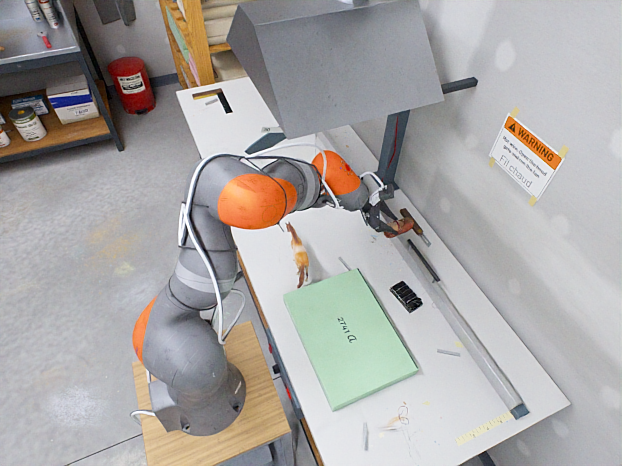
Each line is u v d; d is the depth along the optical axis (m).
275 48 1.077
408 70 1.184
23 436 1.992
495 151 1.279
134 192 3.042
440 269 1.588
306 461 1.947
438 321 1.448
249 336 1.420
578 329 1.190
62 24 2.853
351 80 1.136
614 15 0.855
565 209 1.108
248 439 1.215
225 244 0.911
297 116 1.093
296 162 1.006
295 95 1.092
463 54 1.282
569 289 1.177
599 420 1.220
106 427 2.024
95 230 2.807
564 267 1.170
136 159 3.272
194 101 2.265
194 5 2.141
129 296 2.489
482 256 1.497
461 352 1.377
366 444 1.184
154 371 0.946
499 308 1.497
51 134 3.137
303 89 1.098
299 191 0.962
